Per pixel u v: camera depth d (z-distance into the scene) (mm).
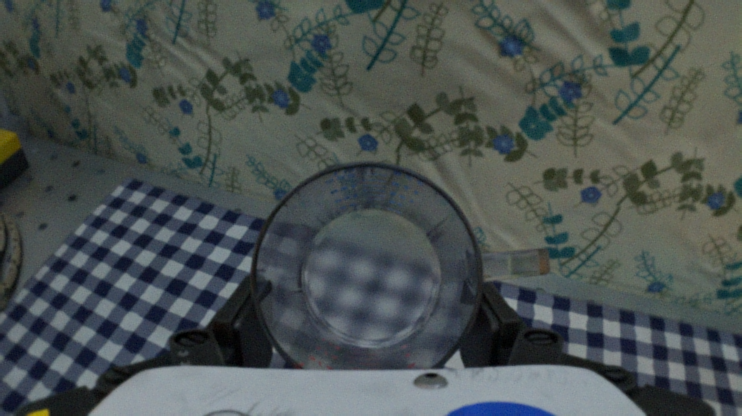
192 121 436
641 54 267
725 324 357
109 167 508
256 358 132
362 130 381
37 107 515
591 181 339
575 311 375
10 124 521
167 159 484
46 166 507
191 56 388
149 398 69
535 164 348
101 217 440
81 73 447
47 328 330
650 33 256
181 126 445
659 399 87
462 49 311
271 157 432
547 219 375
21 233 414
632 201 336
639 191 329
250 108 403
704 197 309
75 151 533
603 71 285
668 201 324
